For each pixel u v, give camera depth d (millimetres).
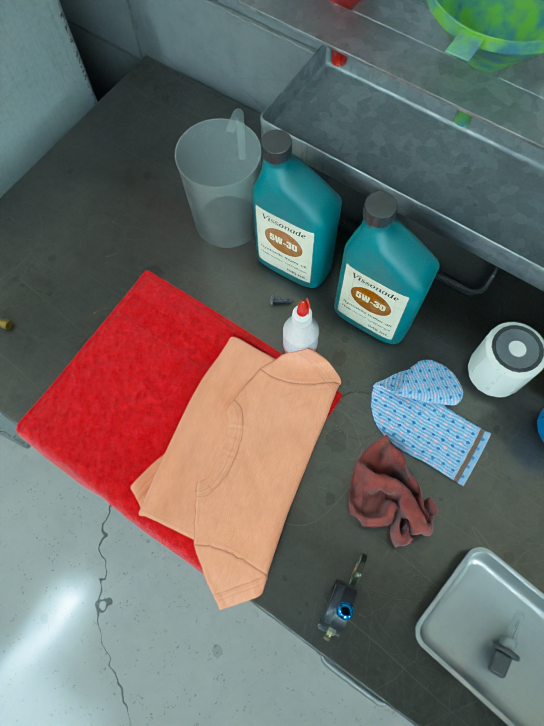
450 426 761
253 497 723
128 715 1437
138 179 919
